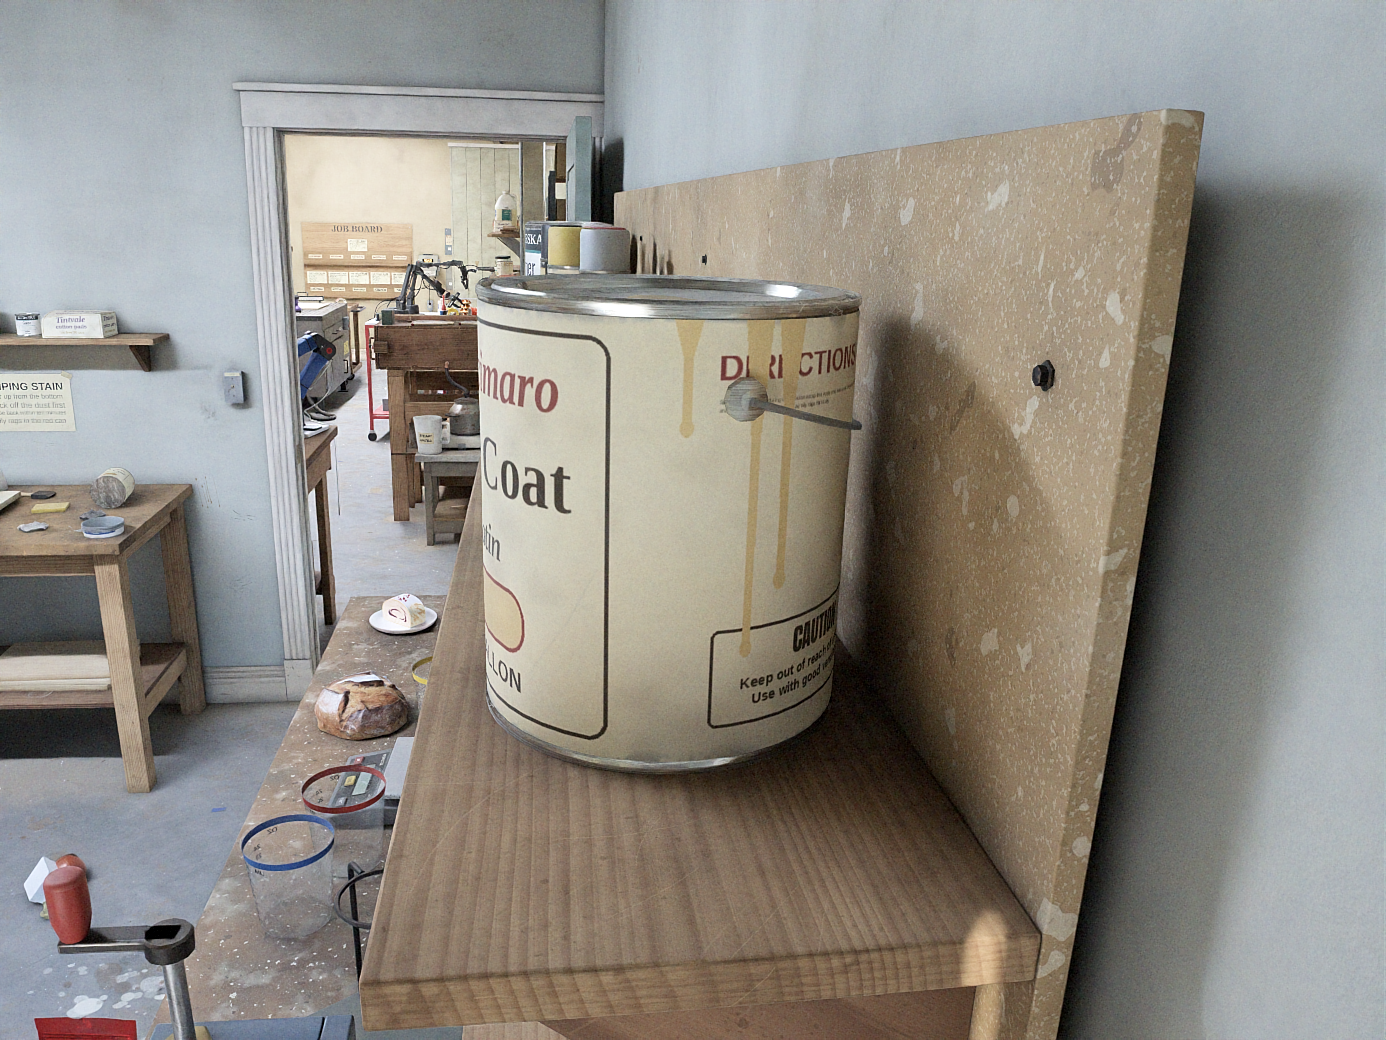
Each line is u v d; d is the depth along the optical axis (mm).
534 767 441
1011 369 369
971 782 407
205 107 3336
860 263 544
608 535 412
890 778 442
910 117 600
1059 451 335
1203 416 335
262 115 3351
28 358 3473
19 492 3360
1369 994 263
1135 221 289
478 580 658
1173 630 352
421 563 5483
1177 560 350
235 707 3861
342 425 8749
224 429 3636
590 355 394
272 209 3439
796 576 439
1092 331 314
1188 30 337
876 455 522
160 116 3324
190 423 3613
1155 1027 361
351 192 11773
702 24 1364
